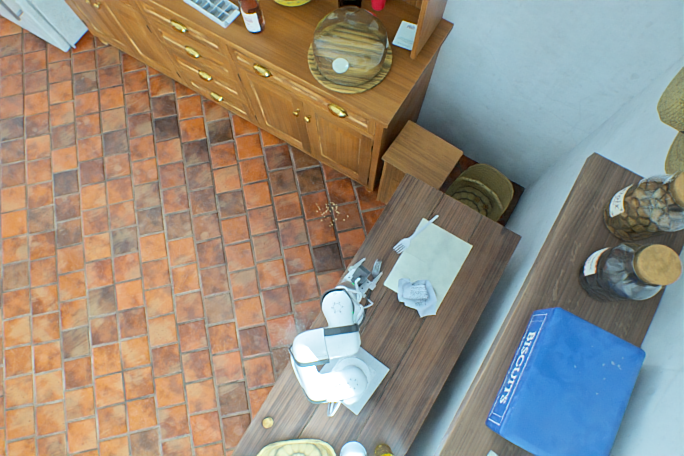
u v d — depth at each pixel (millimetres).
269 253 2359
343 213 2411
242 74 1919
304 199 2434
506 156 2263
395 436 1384
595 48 1417
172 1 1700
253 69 1767
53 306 2301
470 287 1500
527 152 2130
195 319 2279
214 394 2179
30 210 2441
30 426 2150
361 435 1386
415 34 1491
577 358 629
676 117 841
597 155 802
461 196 2412
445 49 1811
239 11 1670
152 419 2153
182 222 2409
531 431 606
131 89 2630
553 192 1806
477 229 1552
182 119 2577
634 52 1353
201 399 2173
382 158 1823
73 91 2637
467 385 1455
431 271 1516
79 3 2264
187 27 1806
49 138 2554
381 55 1596
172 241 2383
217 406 2169
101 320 2279
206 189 2457
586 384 620
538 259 762
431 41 1637
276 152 2509
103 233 2405
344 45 1609
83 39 2727
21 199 2456
